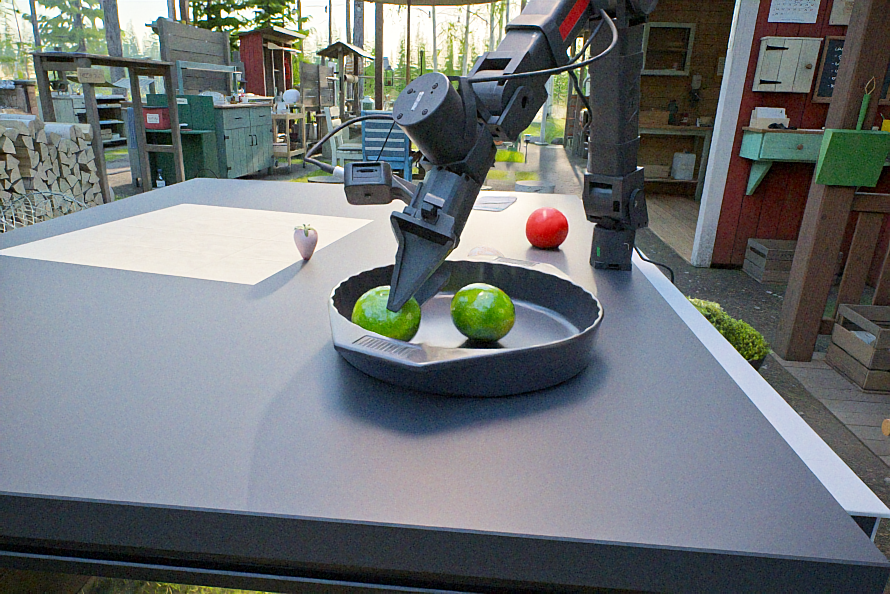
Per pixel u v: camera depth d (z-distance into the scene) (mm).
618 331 639
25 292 691
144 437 417
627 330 642
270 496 362
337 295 599
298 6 18502
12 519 363
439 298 707
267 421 443
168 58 5837
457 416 459
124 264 810
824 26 3486
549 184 4384
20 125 3027
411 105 546
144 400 466
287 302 689
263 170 7868
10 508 360
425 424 446
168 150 4555
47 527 363
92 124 3568
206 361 535
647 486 384
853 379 2364
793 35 3515
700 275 3814
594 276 833
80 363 523
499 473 392
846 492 390
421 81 555
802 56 3464
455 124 544
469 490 374
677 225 5319
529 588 372
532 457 410
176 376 506
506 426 448
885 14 2125
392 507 356
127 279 750
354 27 13536
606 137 786
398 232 522
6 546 392
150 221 1065
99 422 434
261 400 472
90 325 605
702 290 3513
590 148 807
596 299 591
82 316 627
